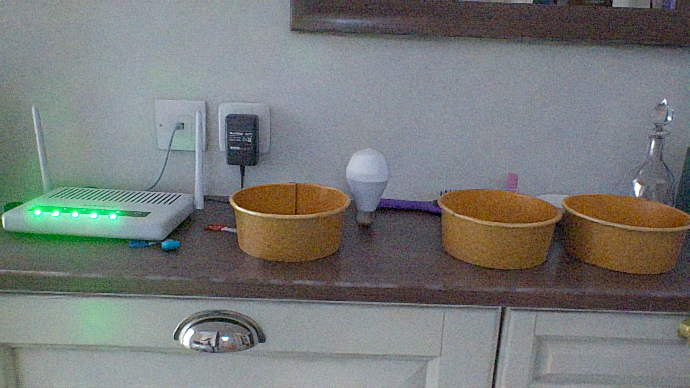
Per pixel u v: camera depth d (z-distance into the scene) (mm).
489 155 899
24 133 887
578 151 897
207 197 878
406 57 855
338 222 670
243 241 669
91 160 900
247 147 846
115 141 891
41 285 601
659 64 859
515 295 606
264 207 755
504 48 852
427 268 647
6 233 704
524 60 857
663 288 618
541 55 855
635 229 632
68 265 617
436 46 851
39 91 869
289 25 842
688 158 833
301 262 650
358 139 891
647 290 612
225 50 852
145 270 612
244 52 853
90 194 776
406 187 913
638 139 892
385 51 853
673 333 633
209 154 897
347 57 855
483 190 766
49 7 834
